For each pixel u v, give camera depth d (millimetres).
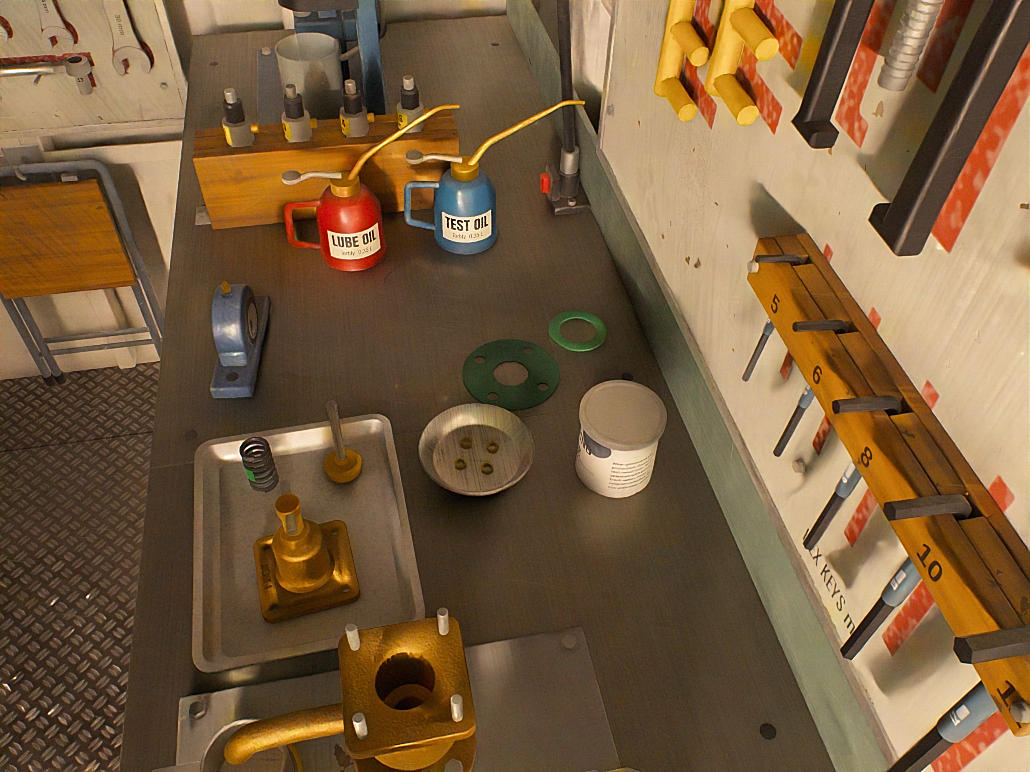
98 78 1633
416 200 1275
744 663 818
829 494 664
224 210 1222
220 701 768
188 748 740
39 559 1888
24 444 2100
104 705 1676
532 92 1531
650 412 905
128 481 2034
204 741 744
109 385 2237
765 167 698
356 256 1170
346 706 629
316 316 1126
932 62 486
